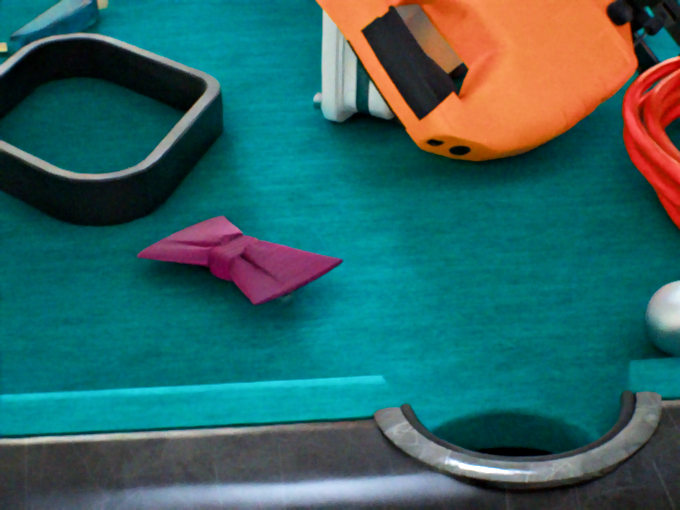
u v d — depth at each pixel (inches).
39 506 31.38
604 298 40.91
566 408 36.72
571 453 32.23
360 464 32.30
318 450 32.74
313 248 43.49
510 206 45.37
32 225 44.99
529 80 46.58
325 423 33.56
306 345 39.29
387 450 32.70
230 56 55.45
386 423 33.27
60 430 33.46
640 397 33.84
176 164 46.47
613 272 42.05
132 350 39.24
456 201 45.70
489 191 46.20
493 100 46.32
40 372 38.45
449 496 31.61
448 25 47.59
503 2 46.71
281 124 50.46
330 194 46.23
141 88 52.58
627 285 41.45
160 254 41.82
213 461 32.48
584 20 47.84
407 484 31.81
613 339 39.22
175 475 32.09
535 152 48.37
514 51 46.72
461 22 47.14
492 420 36.81
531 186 46.42
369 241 43.77
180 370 38.43
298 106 51.63
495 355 38.72
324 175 47.29
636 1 50.19
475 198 45.83
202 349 39.22
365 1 45.16
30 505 31.40
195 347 39.30
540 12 47.21
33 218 45.36
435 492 31.67
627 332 39.48
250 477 32.00
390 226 44.48
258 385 34.87
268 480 31.93
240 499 31.54
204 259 41.43
